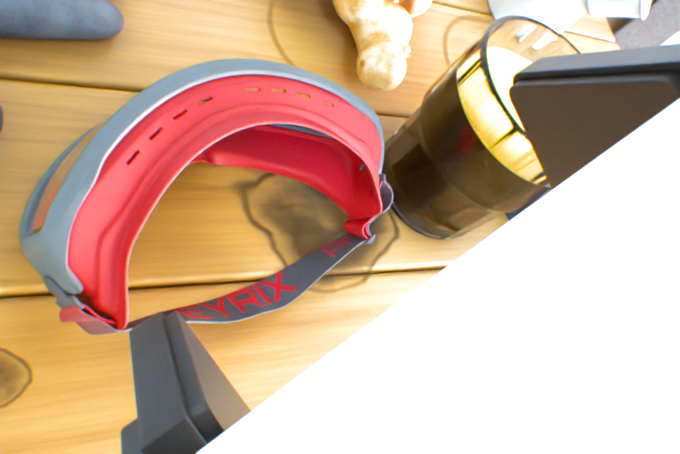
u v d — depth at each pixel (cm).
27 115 29.4
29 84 30.0
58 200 22.1
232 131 25.6
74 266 22.6
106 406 26.2
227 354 29.6
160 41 34.6
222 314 29.1
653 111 8.7
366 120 31.0
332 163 34.2
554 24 50.0
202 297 30.1
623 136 9.5
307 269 32.4
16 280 26.4
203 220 31.7
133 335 9.6
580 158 10.8
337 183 34.0
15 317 25.8
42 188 26.5
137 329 9.7
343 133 29.8
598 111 9.7
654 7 86.8
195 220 31.5
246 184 33.7
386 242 37.0
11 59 30.0
